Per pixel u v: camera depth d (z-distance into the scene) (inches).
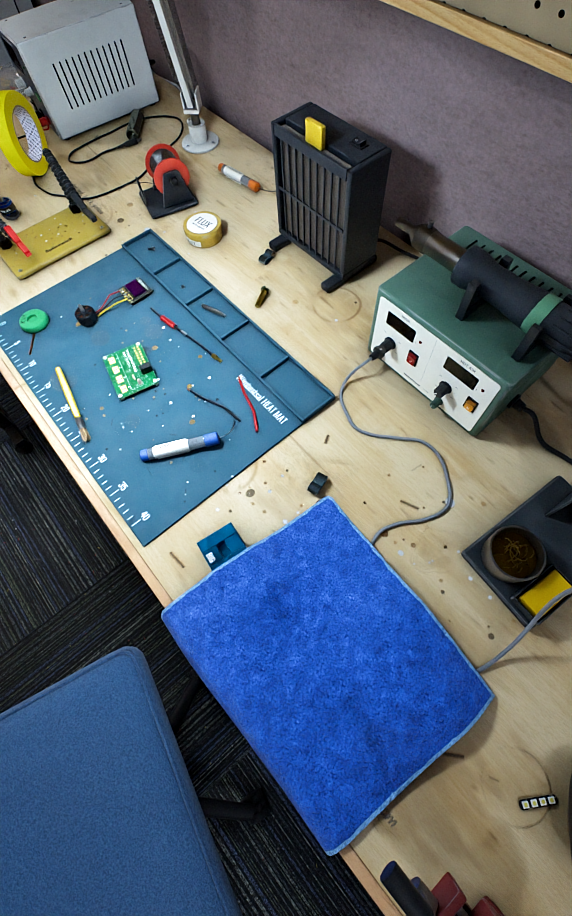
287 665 16.40
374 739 15.26
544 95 17.21
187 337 23.95
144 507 19.70
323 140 19.90
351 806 14.71
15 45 27.23
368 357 23.19
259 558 17.85
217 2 27.22
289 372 22.75
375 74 22.15
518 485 19.84
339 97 24.69
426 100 20.97
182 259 26.32
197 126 30.74
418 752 15.10
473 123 19.96
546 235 20.59
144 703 26.50
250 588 17.21
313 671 16.28
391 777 15.00
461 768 15.26
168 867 22.93
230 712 16.28
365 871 14.10
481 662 16.72
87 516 50.61
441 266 19.63
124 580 47.30
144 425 21.58
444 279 19.28
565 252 20.40
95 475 20.46
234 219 28.31
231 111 32.95
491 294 16.86
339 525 19.06
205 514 19.62
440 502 19.59
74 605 46.26
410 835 14.48
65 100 30.66
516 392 19.12
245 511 19.64
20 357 23.64
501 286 16.52
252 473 20.44
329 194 21.59
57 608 46.16
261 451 20.79
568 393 21.91
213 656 16.74
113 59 30.72
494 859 14.15
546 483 19.85
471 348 17.59
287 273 26.05
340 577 18.06
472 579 18.09
